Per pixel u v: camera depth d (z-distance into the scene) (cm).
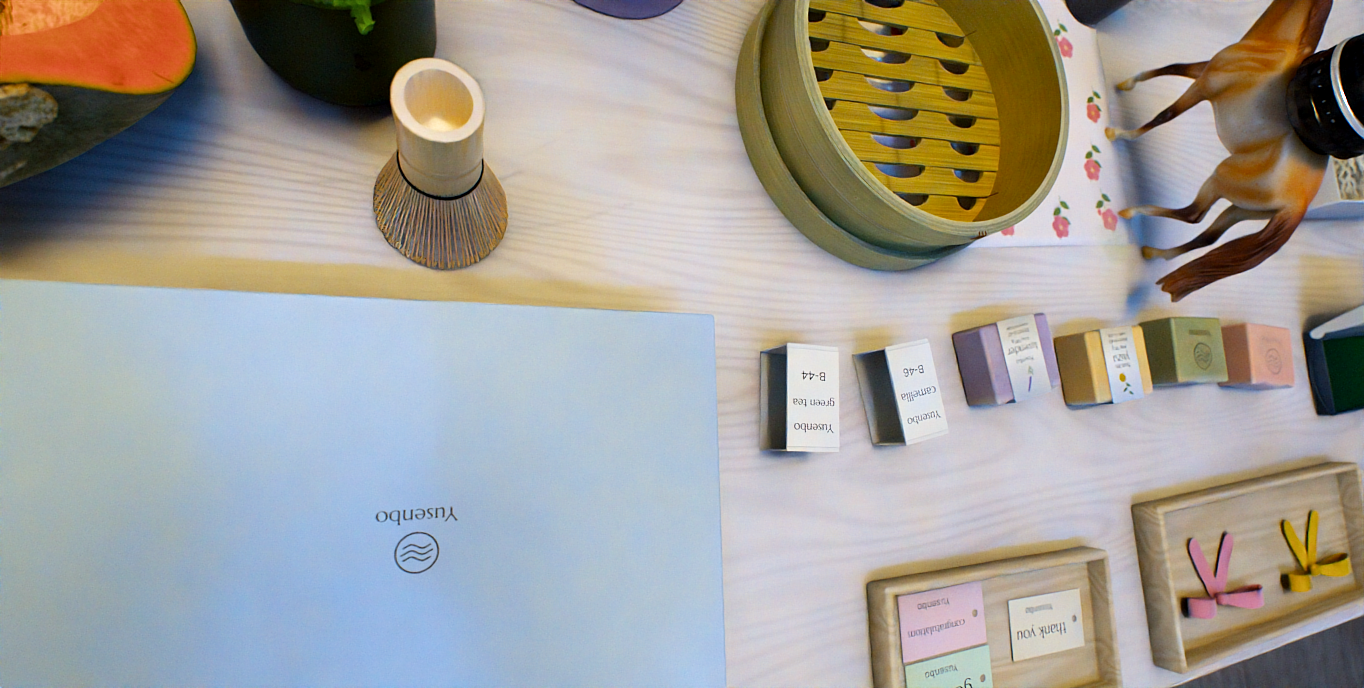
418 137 21.2
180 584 21.1
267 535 22.1
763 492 36.8
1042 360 42.9
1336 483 59.5
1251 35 43.1
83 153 26.4
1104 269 50.8
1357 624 204.9
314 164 29.7
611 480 27.0
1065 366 46.8
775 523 36.9
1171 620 46.5
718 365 36.6
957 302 44.3
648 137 36.5
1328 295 63.6
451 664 23.9
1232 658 51.6
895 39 41.7
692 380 29.0
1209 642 49.8
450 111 24.2
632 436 27.6
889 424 40.7
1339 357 60.9
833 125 33.0
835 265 40.6
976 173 46.3
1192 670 46.3
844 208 36.5
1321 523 57.8
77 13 23.9
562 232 33.9
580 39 35.5
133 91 22.3
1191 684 170.8
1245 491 51.1
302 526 22.6
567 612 25.7
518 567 25.2
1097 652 44.9
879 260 39.9
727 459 36.2
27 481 19.9
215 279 27.7
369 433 23.7
